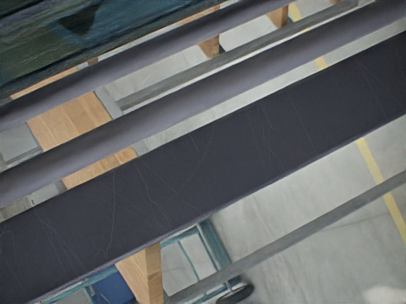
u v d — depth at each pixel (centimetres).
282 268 407.1
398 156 278.0
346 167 312.0
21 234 31.2
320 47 19.1
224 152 33.7
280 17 250.7
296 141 34.6
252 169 33.9
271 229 398.8
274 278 421.7
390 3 19.7
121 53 23.0
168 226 32.7
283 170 34.2
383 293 327.0
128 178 32.6
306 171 342.0
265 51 18.9
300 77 313.8
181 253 544.6
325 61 293.4
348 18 19.4
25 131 752.5
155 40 23.2
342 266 349.1
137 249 32.3
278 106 34.6
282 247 212.0
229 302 443.6
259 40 250.0
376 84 35.9
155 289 192.8
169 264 581.0
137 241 32.3
